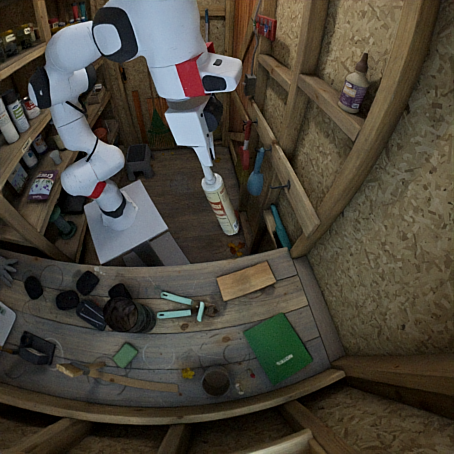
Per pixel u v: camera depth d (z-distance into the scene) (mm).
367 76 395
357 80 373
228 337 434
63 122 514
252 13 1122
